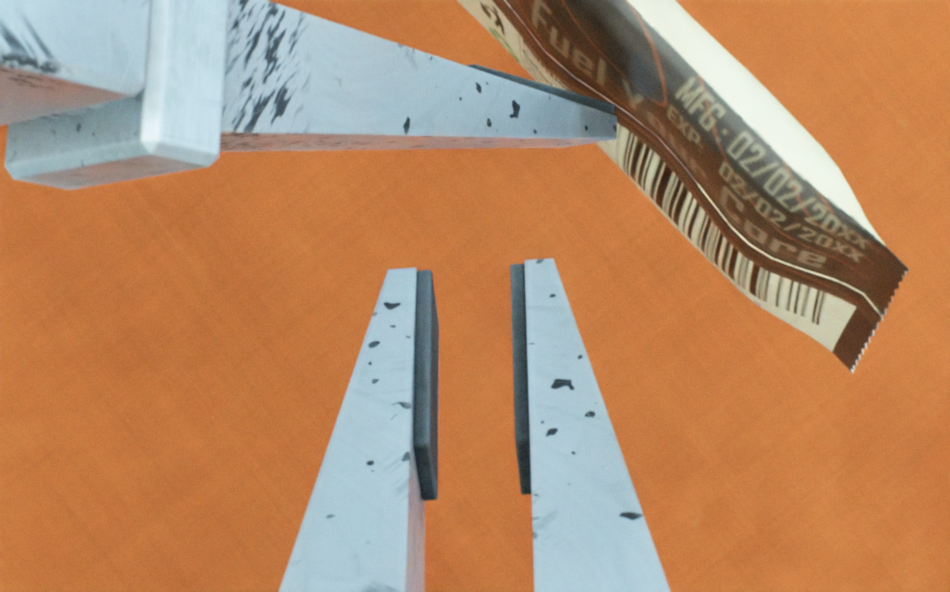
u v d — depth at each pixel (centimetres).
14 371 60.4
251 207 60.6
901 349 60.5
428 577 60.2
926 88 60.7
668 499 60.3
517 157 60.6
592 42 31.5
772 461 60.4
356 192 60.6
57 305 60.5
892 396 60.4
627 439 60.4
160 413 60.4
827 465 60.3
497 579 60.2
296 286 60.5
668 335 60.5
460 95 29.5
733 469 60.3
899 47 60.7
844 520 60.3
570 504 23.6
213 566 60.3
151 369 60.4
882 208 60.6
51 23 22.7
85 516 60.3
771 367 60.4
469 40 60.7
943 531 60.3
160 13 24.8
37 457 60.4
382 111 28.2
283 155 60.6
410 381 25.5
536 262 27.2
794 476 60.3
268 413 60.4
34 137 26.3
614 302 60.5
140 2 23.6
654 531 60.3
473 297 60.5
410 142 29.8
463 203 60.6
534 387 25.2
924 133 60.7
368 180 60.6
